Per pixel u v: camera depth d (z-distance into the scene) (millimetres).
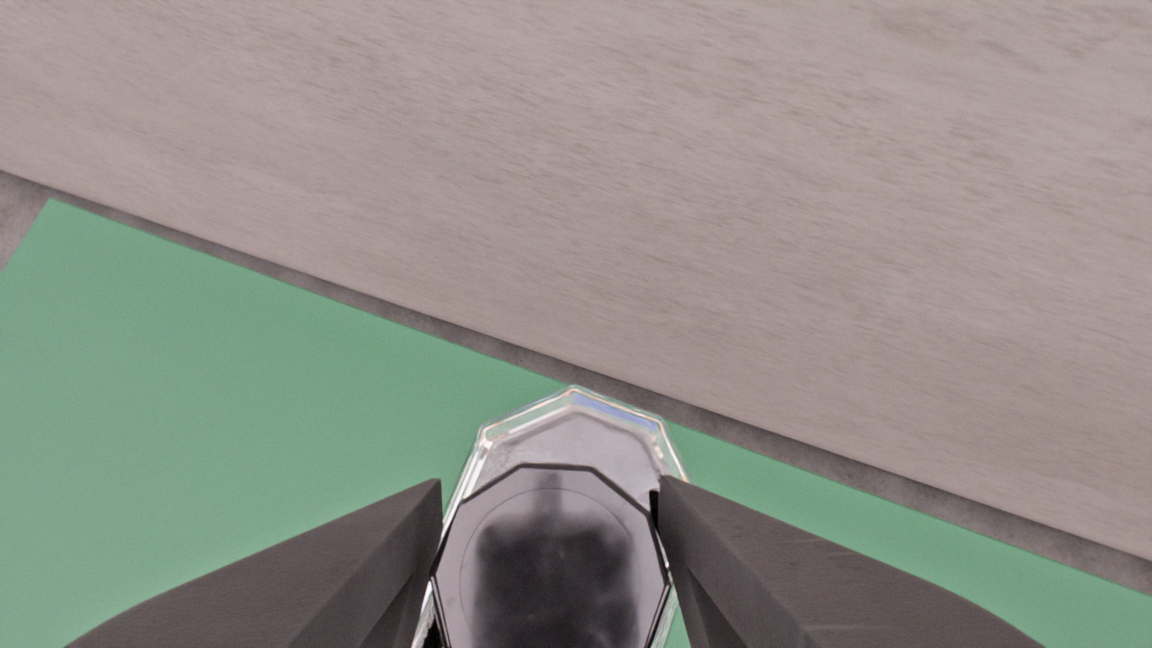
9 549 501
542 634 120
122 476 515
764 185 690
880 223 682
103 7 808
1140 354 730
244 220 1278
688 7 533
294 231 1242
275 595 90
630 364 1267
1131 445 908
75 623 487
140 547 500
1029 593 485
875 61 520
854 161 619
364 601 101
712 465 511
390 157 891
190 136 1037
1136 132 500
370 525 114
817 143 615
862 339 898
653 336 1117
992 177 582
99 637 79
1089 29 446
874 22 492
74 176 1380
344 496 508
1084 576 487
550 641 120
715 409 1328
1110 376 784
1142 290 643
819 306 861
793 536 108
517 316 1243
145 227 1480
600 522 125
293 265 1415
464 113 753
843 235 719
